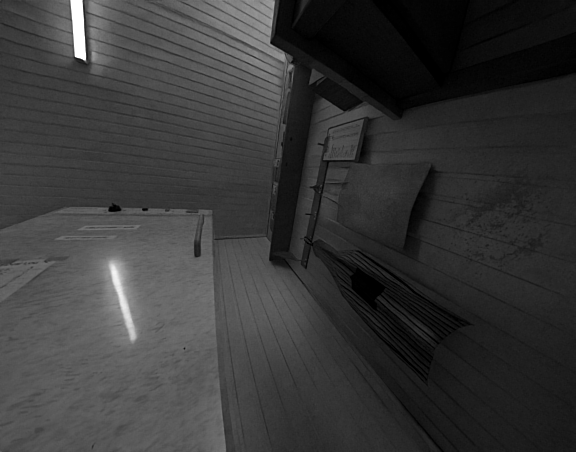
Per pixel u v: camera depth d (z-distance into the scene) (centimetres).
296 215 144.8
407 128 61.5
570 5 27.8
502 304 39.0
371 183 71.2
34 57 84.9
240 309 97.9
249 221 206.3
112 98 112.1
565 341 29.2
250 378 64.4
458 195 48.2
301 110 116.7
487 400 39.9
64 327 17.4
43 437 9.6
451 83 43.1
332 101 72.4
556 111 30.5
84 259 30.0
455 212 49.0
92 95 105.9
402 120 63.1
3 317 16.2
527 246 35.7
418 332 51.3
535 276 34.0
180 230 51.8
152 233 46.4
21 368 12.7
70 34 89.7
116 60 105.7
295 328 91.1
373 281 70.3
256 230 215.8
